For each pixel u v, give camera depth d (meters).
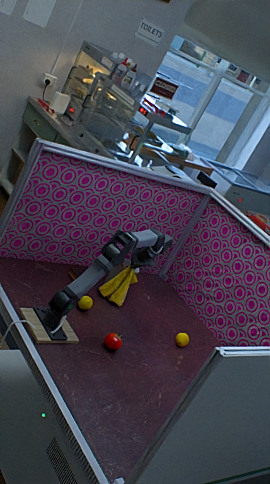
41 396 2.658
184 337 2.517
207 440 1.651
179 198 2.851
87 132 4.199
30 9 4.284
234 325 2.721
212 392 1.484
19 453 2.304
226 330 2.753
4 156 4.919
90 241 2.704
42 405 2.396
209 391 1.472
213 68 5.843
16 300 2.235
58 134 4.323
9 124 4.762
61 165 2.356
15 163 4.988
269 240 2.596
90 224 2.639
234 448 1.800
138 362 2.271
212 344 2.714
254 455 1.934
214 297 2.835
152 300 2.812
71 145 4.181
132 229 2.806
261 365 1.543
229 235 2.813
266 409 1.747
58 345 2.111
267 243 2.602
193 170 6.339
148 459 1.547
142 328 2.523
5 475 2.179
